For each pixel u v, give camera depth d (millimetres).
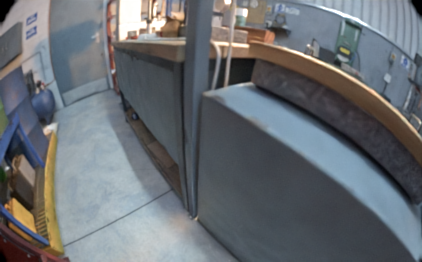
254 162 274
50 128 1108
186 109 368
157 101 517
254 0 2058
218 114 300
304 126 252
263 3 1997
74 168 913
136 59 553
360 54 1231
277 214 275
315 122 272
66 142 1115
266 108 287
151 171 1049
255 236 378
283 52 254
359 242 125
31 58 728
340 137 241
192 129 386
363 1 643
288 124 249
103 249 540
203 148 399
